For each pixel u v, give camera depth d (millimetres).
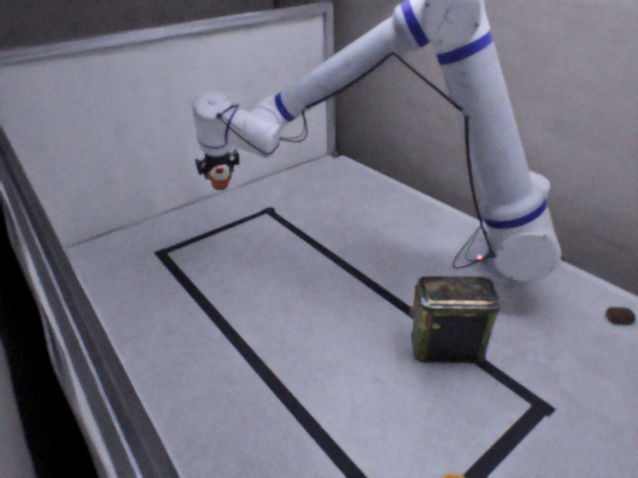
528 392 1046
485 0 1556
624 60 1300
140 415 274
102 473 254
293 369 1125
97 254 1564
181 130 1675
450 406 1024
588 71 1387
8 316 451
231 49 1653
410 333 1211
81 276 1465
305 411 1026
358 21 2063
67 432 463
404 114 2063
